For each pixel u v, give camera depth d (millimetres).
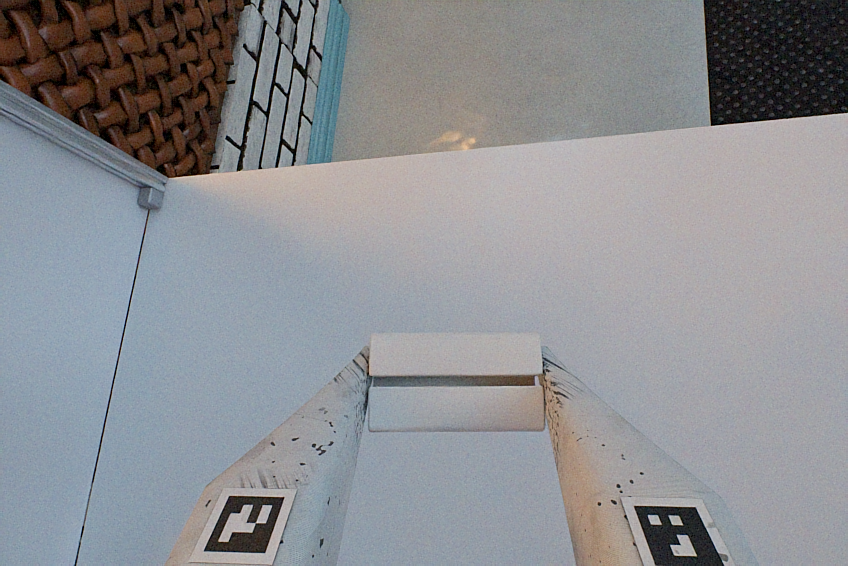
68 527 467
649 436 353
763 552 318
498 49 1528
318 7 1563
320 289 464
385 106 1605
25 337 430
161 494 463
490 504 374
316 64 1553
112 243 512
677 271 374
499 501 373
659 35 1381
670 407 354
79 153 472
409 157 470
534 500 366
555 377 156
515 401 160
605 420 134
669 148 398
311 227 484
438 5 1639
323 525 111
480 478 381
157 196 546
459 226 437
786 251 355
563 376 156
